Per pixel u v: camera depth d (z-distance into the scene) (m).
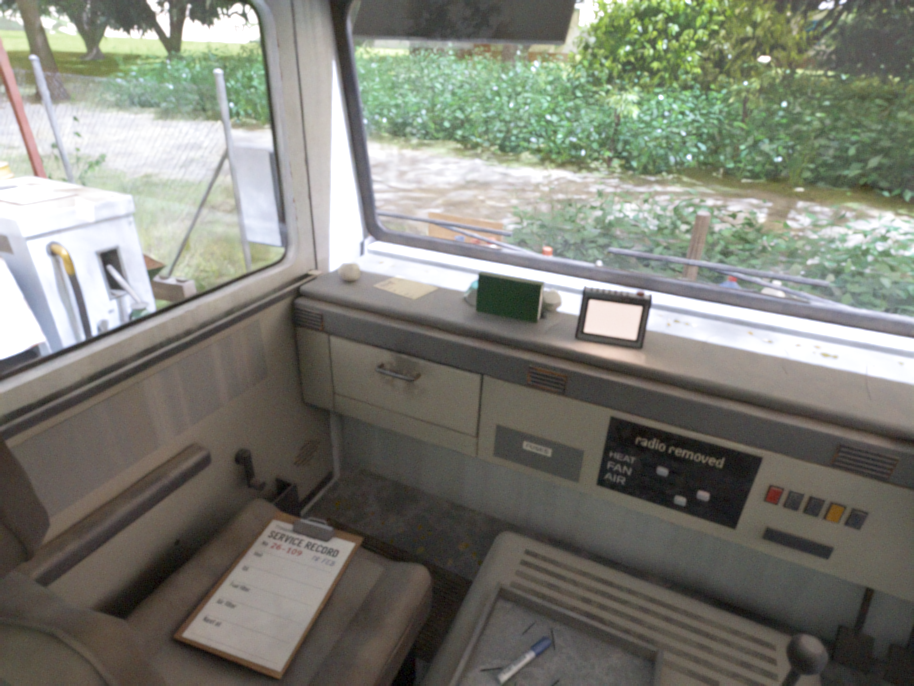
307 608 1.084
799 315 1.347
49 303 2.191
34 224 2.068
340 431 1.926
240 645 1.015
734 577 1.503
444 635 1.430
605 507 1.590
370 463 1.954
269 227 1.814
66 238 2.193
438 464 1.809
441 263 1.641
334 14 1.404
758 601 1.503
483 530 1.749
